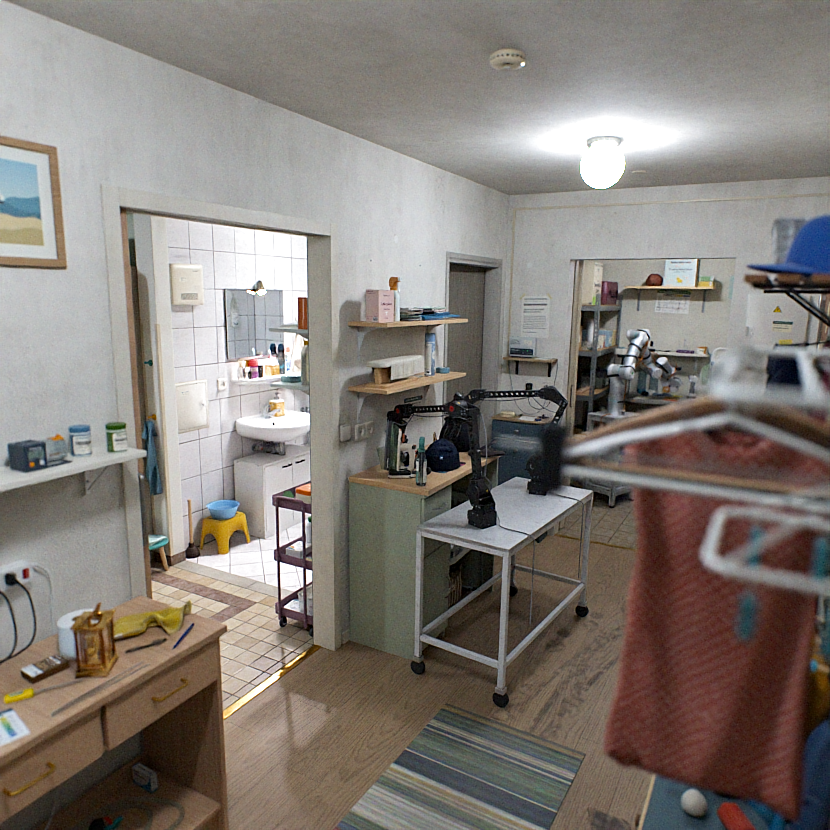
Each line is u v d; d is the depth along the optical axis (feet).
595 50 6.221
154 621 6.494
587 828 7.233
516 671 10.241
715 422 2.384
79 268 6.184
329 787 7.767
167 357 13.253
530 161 11.377
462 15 5.496
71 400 6.258
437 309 12.689
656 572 3.087
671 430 2.465
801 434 2.411
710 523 2.904
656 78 6.979
